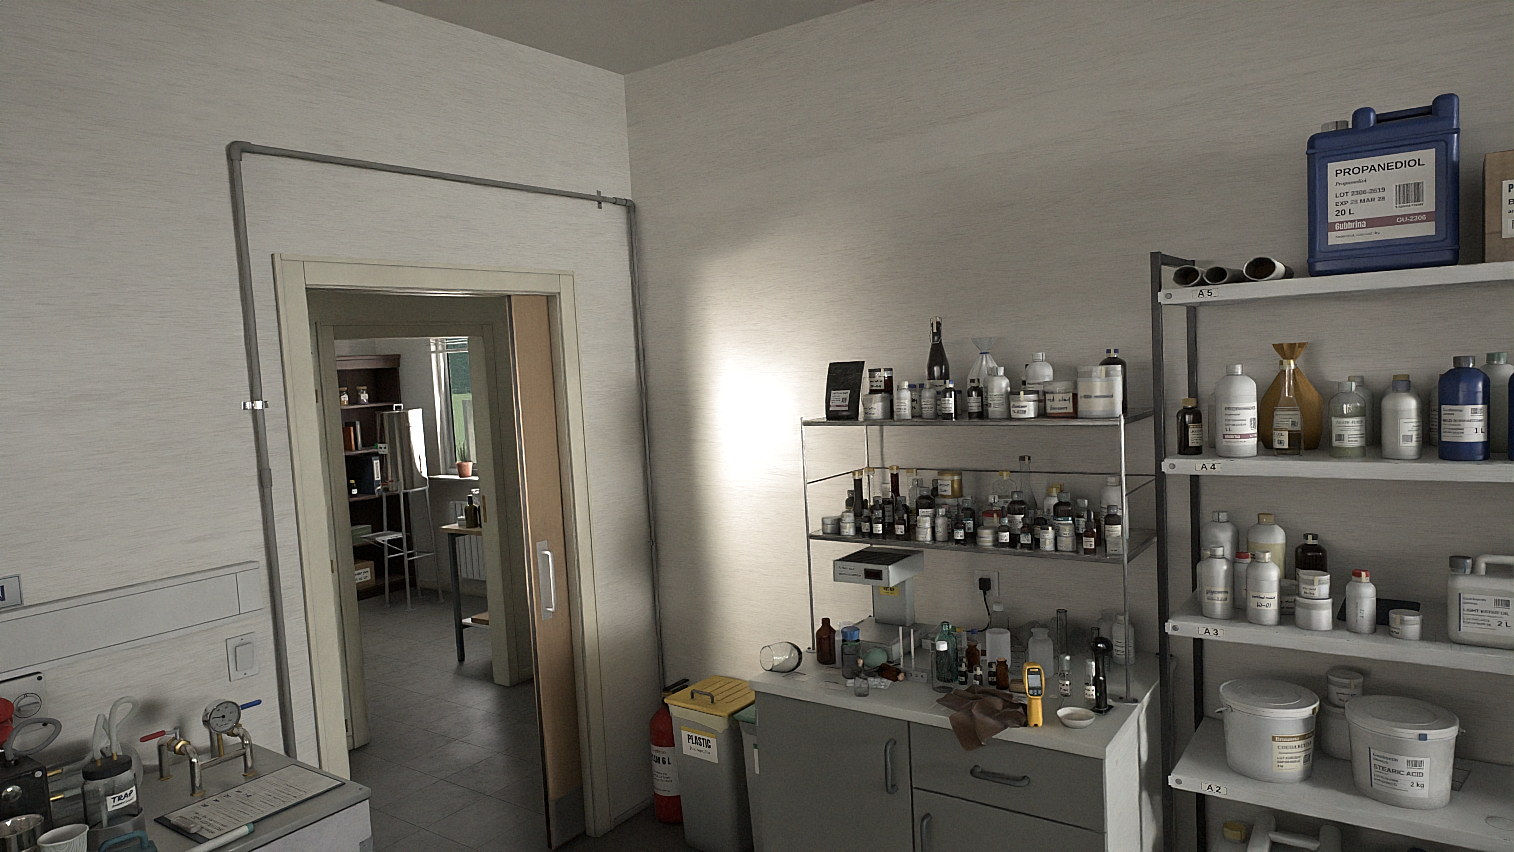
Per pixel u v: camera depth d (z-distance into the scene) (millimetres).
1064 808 2278
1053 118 2874
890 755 2546
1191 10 2629
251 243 2639
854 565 2924
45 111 2247
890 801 2560
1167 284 2732
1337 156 2181
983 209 3028
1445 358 2373
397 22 3010
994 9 2947
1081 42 2806
